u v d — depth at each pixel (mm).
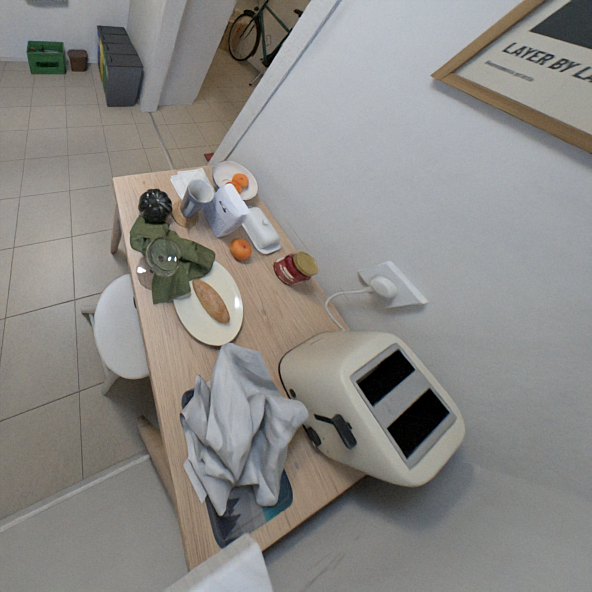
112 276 1258
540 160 352
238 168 914
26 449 828
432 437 369
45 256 1276
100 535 559
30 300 1130
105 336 747
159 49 1854
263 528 387
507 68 369
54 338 1046
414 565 327
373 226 559
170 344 536
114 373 768
